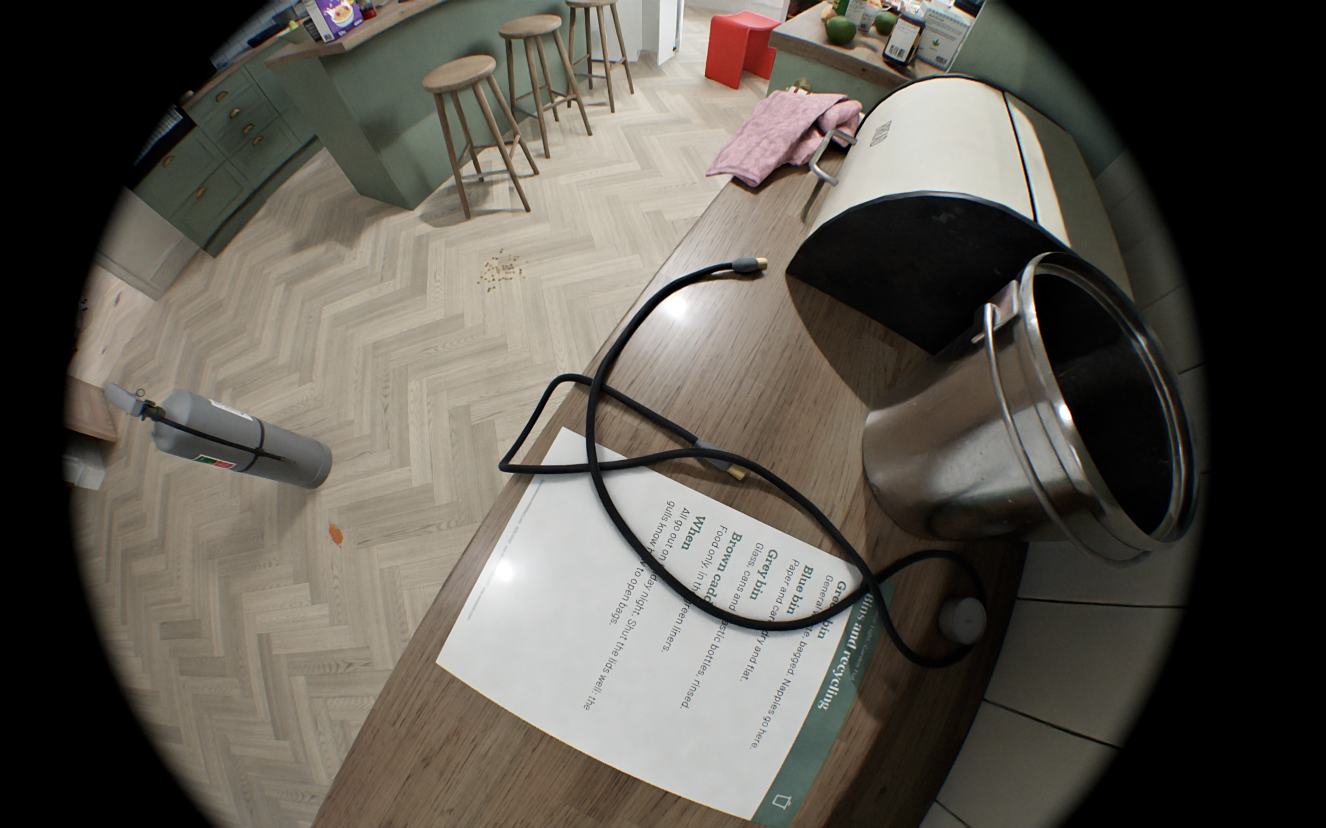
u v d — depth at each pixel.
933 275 0.228
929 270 0.227
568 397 0.284
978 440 0.149
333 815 0.180
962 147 0.195
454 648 0.228
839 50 0.509
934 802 0.179
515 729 0.212
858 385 0.284
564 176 1.635
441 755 0.204
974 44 0.225
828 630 0.228
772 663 0.223
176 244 1.565
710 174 0.379
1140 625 0.114
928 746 0.196
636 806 0.195
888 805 0.184
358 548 1.108
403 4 0.800
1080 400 0.169
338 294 1.457
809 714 0.210
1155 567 0.119
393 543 1.115
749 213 0.345
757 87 1.971
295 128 1.645
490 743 0.208
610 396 0.284
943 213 0.185
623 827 0.190
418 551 1.107
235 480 1.185
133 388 1.380
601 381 0.272
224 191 1.473
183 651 0.945
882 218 0.217
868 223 0.227
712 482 0.262
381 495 1.165
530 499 0.259
